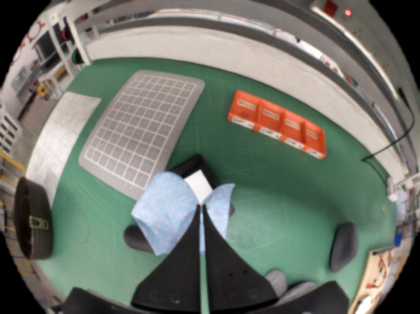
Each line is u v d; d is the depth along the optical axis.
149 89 0.312
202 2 0.175
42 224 0.131
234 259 0.071
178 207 0.209
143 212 0.201
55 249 0.147
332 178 0.266
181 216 0.203
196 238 0.095
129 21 0.293
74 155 0.238
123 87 0.313
